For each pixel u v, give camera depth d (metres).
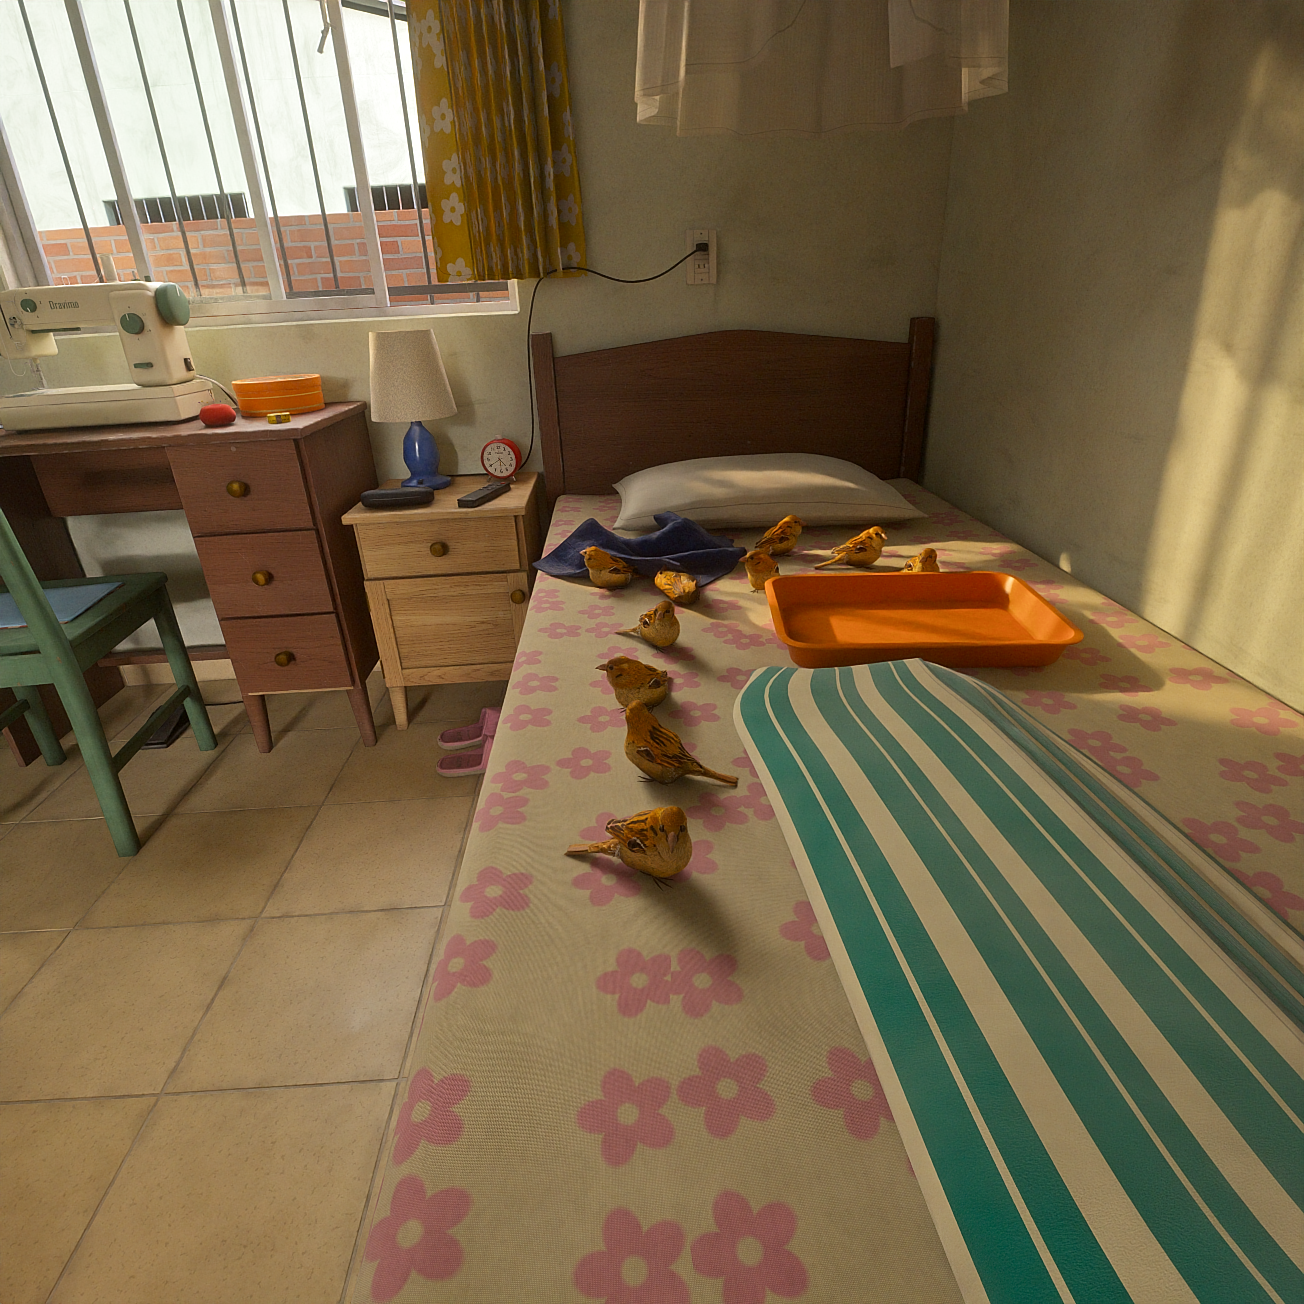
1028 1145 0.381
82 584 1.596
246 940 1.249
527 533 1.728
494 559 1.672
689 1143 0.436
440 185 1.607
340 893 1.344
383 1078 1.012
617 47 1.587
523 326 1.816
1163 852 0.597
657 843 0.607
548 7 1.510
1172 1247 0.331
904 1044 0.448
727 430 1.911
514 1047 0.495
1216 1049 0.427
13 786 1.691
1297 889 0.597
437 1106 0.455
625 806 0.735
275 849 1.461
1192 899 0.542
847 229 1.769
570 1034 0.505
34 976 1.187
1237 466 0.971
